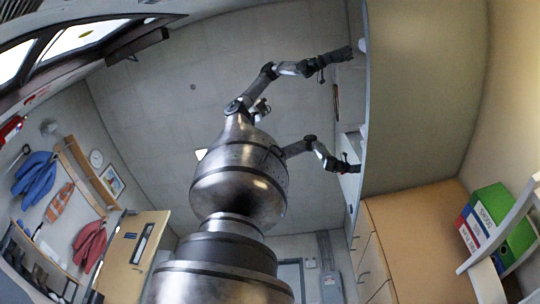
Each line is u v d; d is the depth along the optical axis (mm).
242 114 939
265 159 688
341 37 1963
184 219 3870
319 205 3540
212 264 361
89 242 1779
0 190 565
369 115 581
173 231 4183
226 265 367
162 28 1415
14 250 568
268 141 816
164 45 1973
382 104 557
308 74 861
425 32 410
